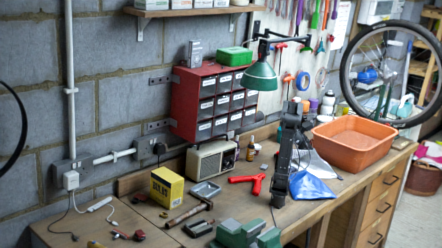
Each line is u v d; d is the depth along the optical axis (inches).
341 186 83.60
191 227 66.44
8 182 58.35
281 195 73.83
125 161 72.32
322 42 101.57
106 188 71.21
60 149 62.53
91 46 60.82
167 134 77.56
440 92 95.92
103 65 63.22
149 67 69.59
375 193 97.93
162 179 70.31
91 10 59.09
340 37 112.75
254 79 66.37
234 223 63.44
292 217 72.26
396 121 104.27
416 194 156.45
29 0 52.73
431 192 155.61
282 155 72.94
